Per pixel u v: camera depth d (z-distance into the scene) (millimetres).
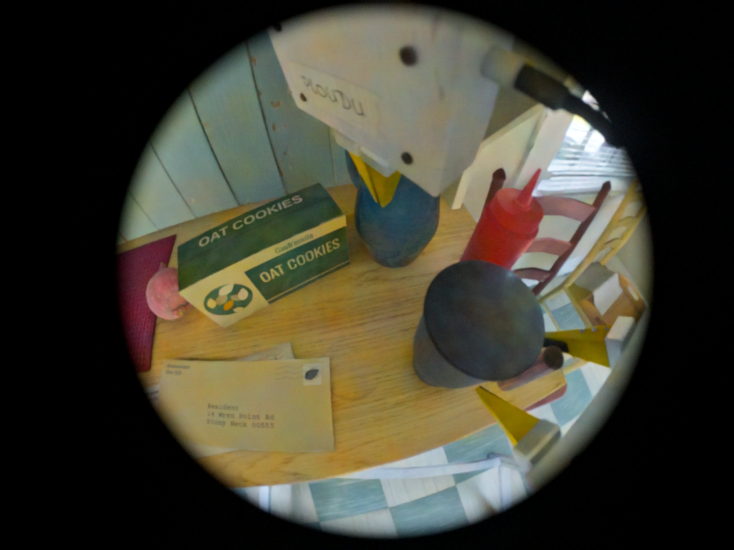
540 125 437
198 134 279
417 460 869
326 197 279
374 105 89
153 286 232
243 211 405
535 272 683
